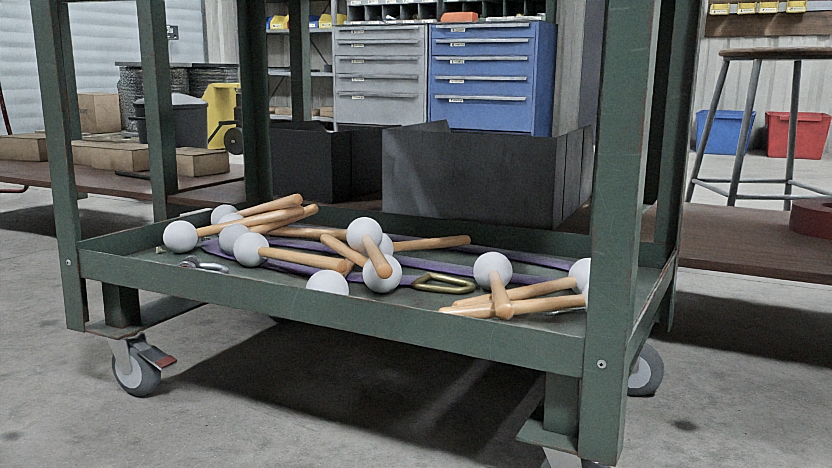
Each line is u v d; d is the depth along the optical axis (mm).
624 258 727
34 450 1029
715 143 4756
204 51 6334
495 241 1332
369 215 1449
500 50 5300
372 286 1036
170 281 1044
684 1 1108
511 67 5288
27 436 1068
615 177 715
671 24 1784
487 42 5334
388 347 1414
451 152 1524
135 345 1169
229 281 990
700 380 1279
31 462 998
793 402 1200
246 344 1424
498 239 1328
